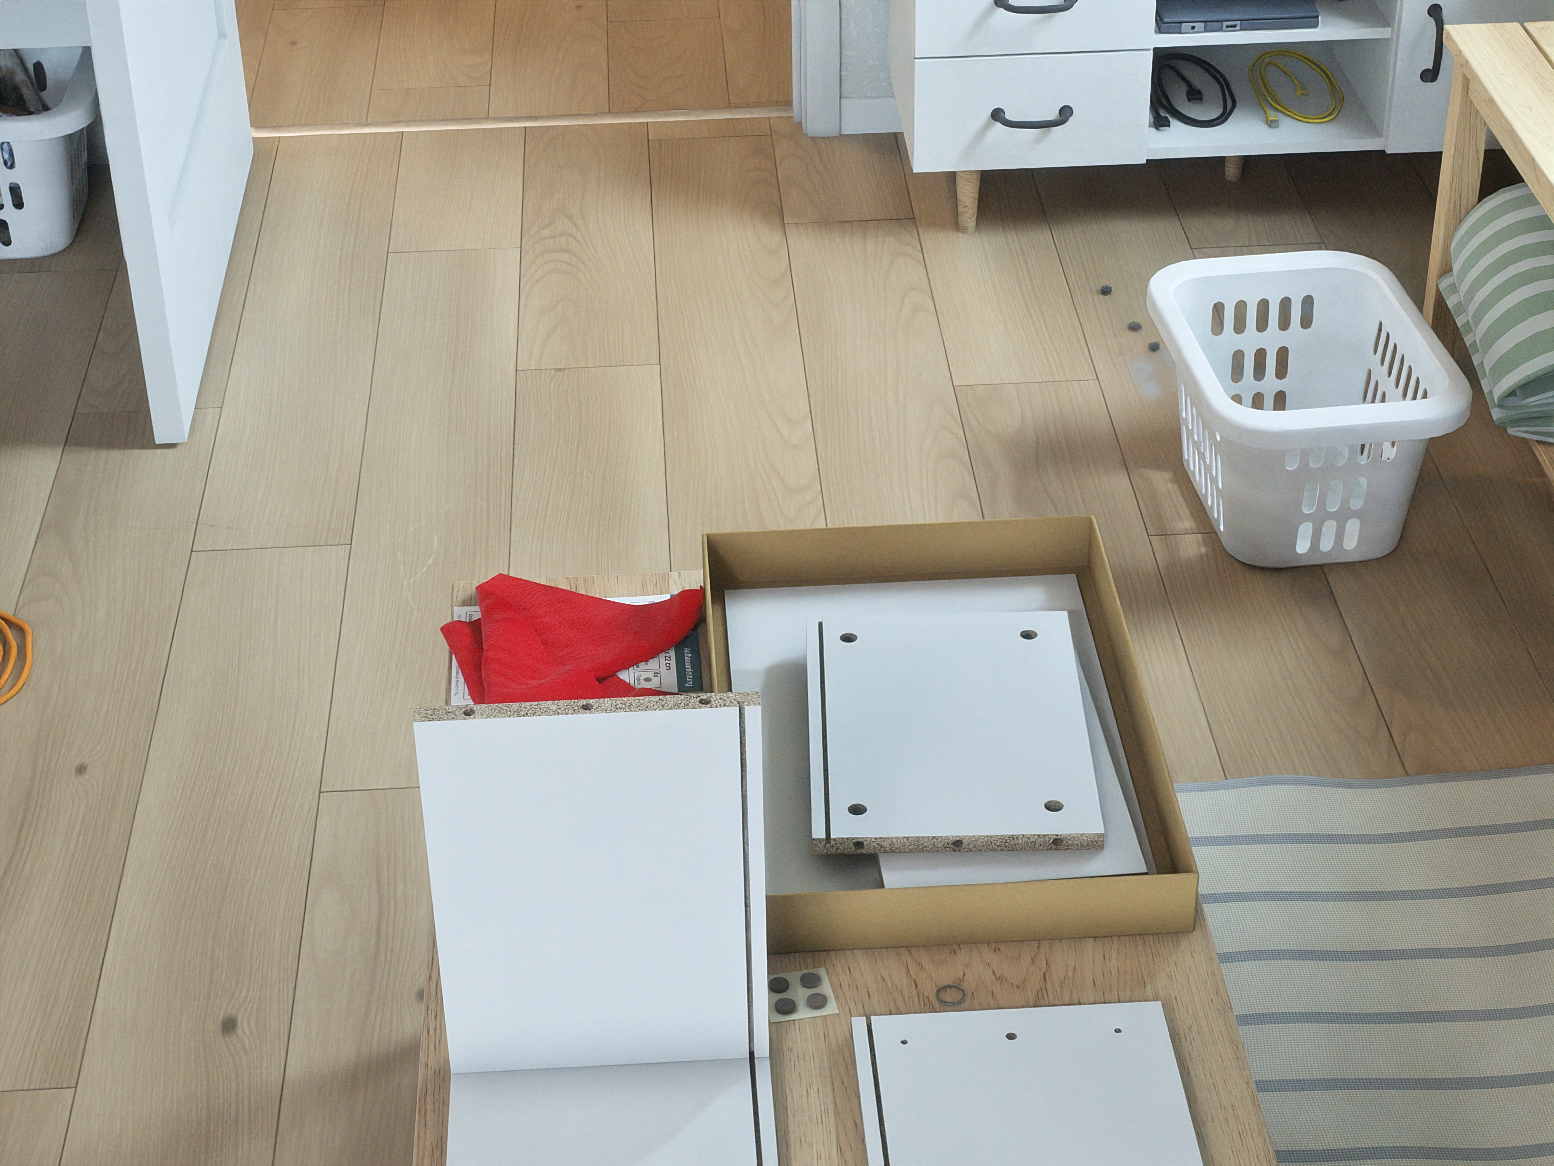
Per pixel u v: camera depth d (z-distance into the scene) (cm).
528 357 378.6
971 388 369.5
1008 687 226.6
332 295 394.9
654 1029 192.1
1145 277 395.4
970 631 233.4
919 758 218.8
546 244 407.2
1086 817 212.3
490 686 230.9
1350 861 285.2
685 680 234.9
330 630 324.3
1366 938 275.2
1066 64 389.3
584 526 342.3
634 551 337.4
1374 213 411.4
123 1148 254.4
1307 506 342.7
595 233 410.0
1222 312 386.3
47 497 350.2
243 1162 252.7
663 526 342.0
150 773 301.8
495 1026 191.1
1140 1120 188.3
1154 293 340.7
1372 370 344.7
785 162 429.5
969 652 230.9
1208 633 320.8
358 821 294.2
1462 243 352.2
